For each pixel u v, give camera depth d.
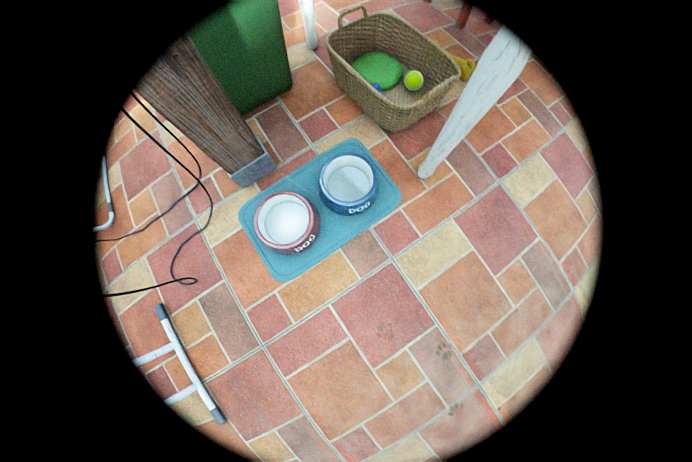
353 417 0.559
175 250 0.660
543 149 0.722
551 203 0.679
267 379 0.582
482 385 0.570
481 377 0.575
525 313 0.609
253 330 0.613
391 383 0.578
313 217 0.608
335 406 0.566
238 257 0.654
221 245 0.662
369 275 0.642
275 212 0.669
